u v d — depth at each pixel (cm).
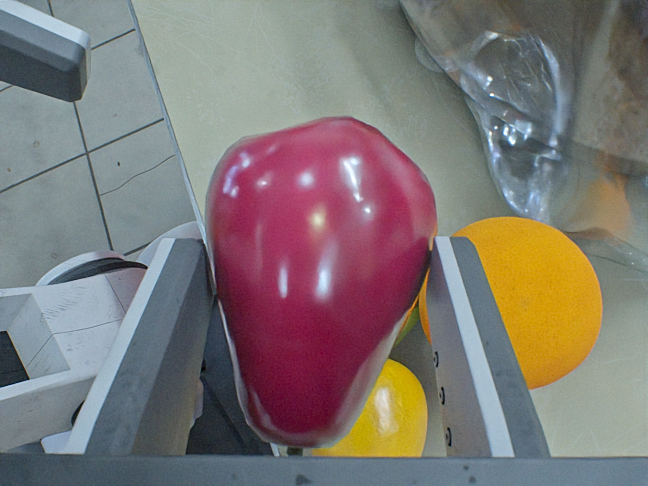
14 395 40.9
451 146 30.4
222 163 12.4
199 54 35.1
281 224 10.8
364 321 11.2
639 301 26.4
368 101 32.1
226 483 6.2
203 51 35.2
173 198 126.2
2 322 48.9
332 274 10.8
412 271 11.7
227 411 90.9
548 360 20.6
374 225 10.9
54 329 47.1
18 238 130.2
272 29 34.8
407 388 22.6
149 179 128.8
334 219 10.7
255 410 11.5
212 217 12.1
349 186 10.8
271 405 11.2
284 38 34.4
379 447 21.3
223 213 11.7
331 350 11.0
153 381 9.0
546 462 6.2
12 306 48.0
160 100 34.7
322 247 10.8
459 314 9.9
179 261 11.4
